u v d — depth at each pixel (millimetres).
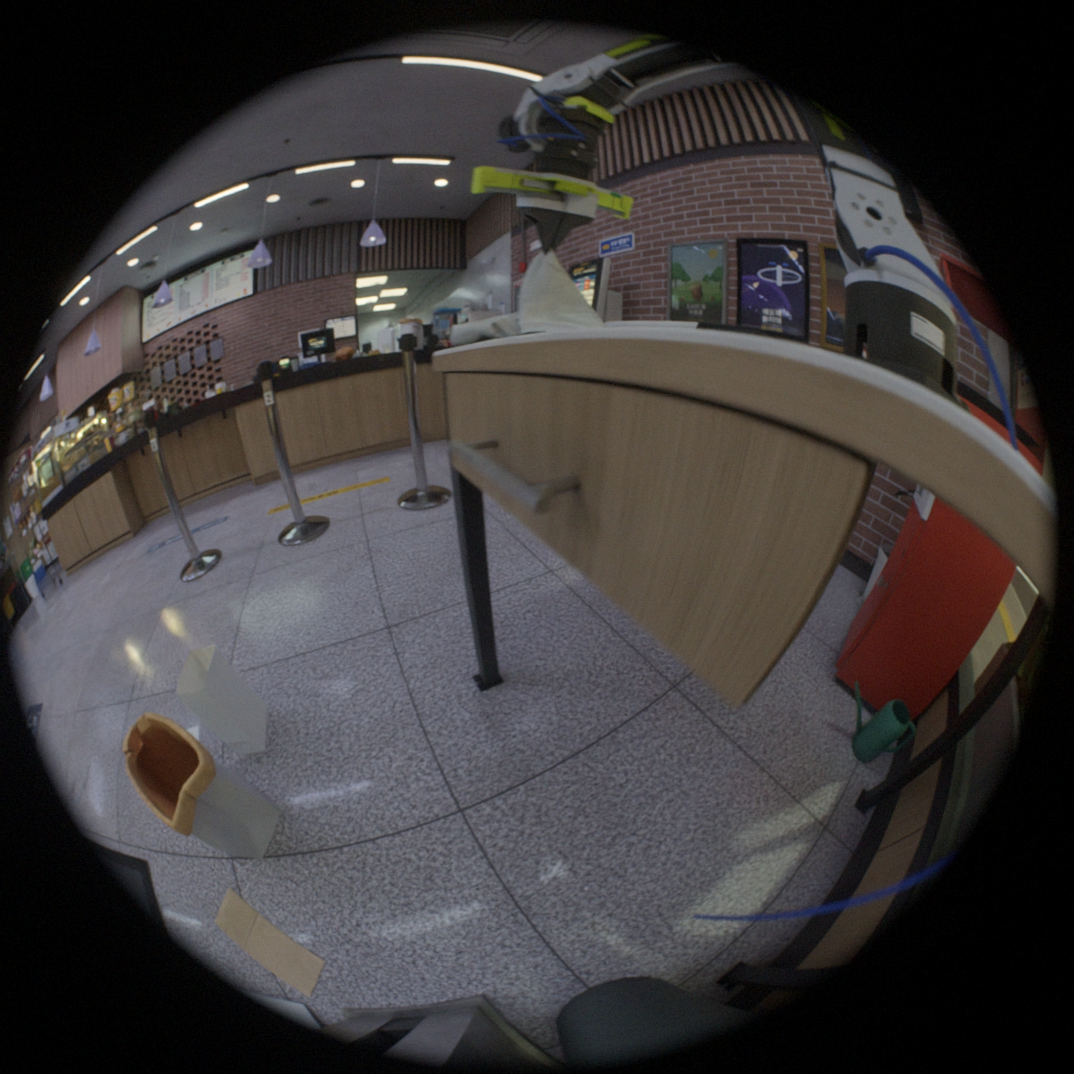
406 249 3159
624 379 149
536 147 142
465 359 315
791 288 907
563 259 2197
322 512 1673
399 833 445
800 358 72
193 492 2017
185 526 1049
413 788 539
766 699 678
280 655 806
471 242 3308
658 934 243
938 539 327
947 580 304
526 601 1068
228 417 1968
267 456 2142
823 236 556
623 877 372
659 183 1093
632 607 200
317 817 432
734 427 109
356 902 287
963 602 249
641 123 728
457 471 480
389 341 2494
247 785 363
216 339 2377
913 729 303
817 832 316
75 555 908
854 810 308
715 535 133
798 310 944
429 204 2545
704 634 151
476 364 295
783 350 77
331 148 818
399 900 315
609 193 204
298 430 2205
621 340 140
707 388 111
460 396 365
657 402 139
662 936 237
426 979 159
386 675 796
